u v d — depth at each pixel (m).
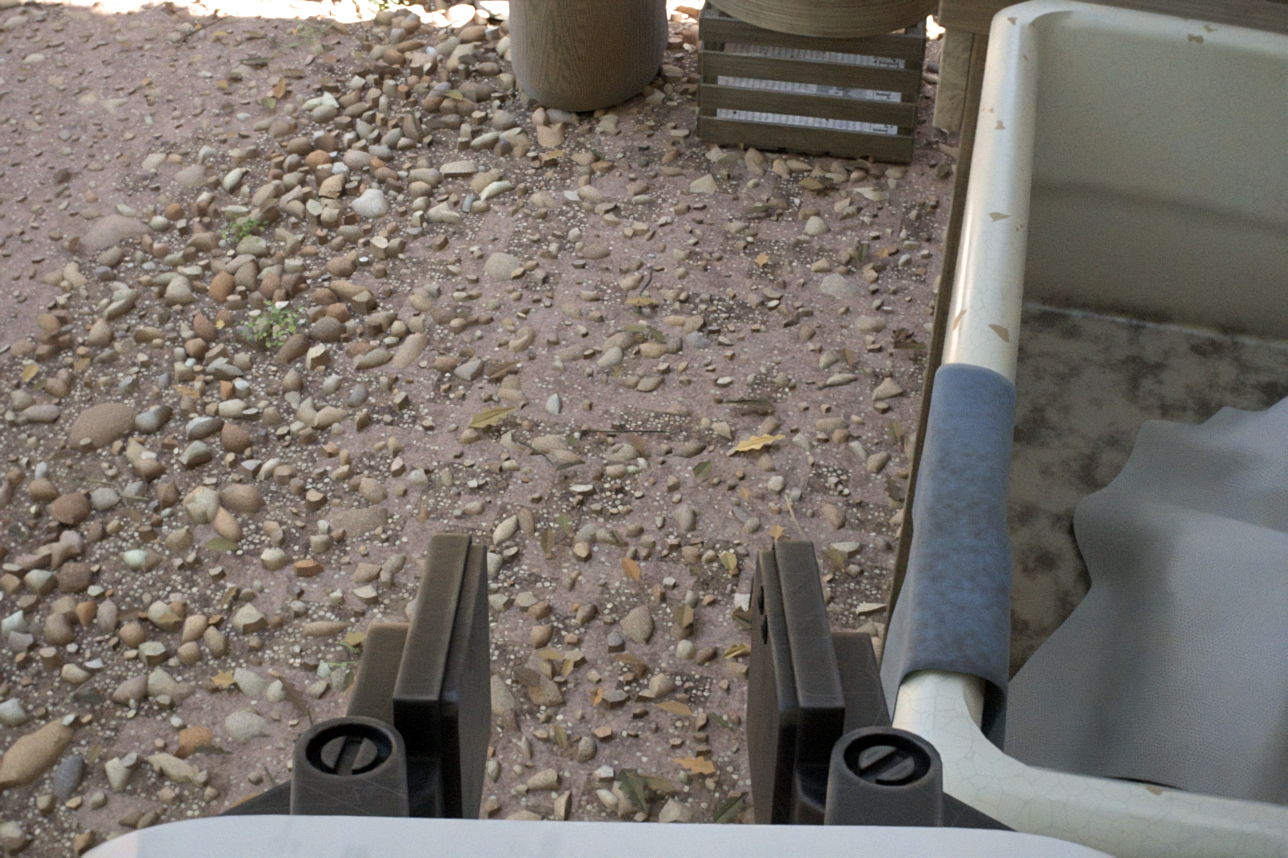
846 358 2.036
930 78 2.593
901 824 0.154
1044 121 0.957
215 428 1.973
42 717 1.628
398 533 1.828
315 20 2.769
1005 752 0.774
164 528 1.844
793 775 0.172
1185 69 0.908
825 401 1.993
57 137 2.490
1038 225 1.008
